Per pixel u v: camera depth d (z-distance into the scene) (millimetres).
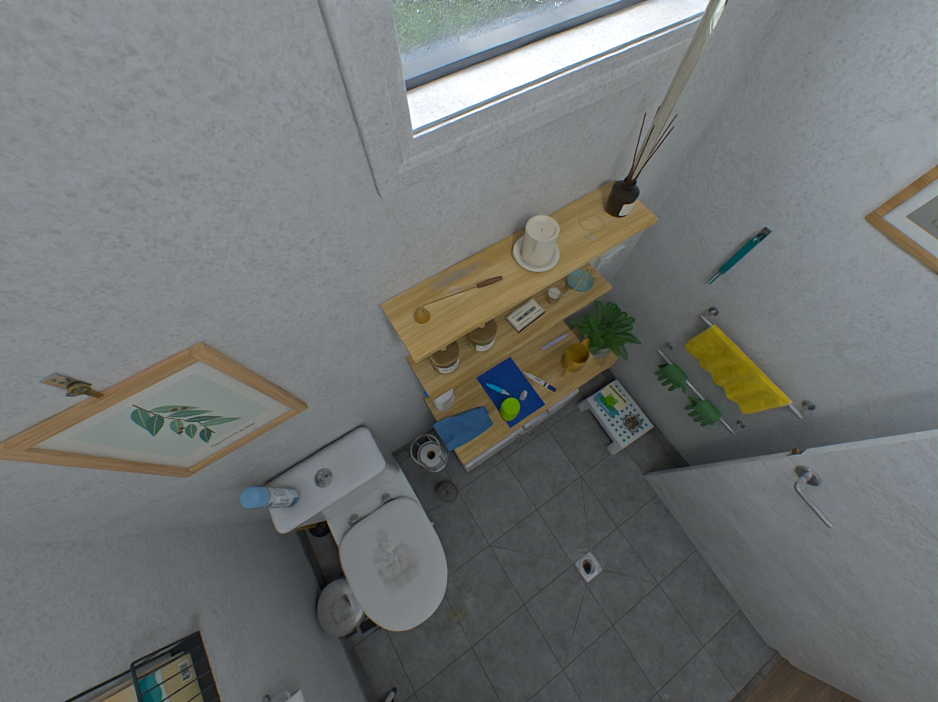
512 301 764
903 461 784
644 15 599
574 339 1530
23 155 294
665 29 592
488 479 1959
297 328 671
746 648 1675
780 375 1179
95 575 814
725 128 948
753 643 1683
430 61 517
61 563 764
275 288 564
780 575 1343
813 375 1083
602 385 2178
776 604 1452
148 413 609
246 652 1088
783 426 1271
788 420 1240
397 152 475
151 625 869
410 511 1483
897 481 815
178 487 895
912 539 847
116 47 277
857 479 898
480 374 1463
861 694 1306
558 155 702
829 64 723
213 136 360
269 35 323
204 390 644
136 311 461
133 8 266
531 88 526
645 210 869
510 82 522
